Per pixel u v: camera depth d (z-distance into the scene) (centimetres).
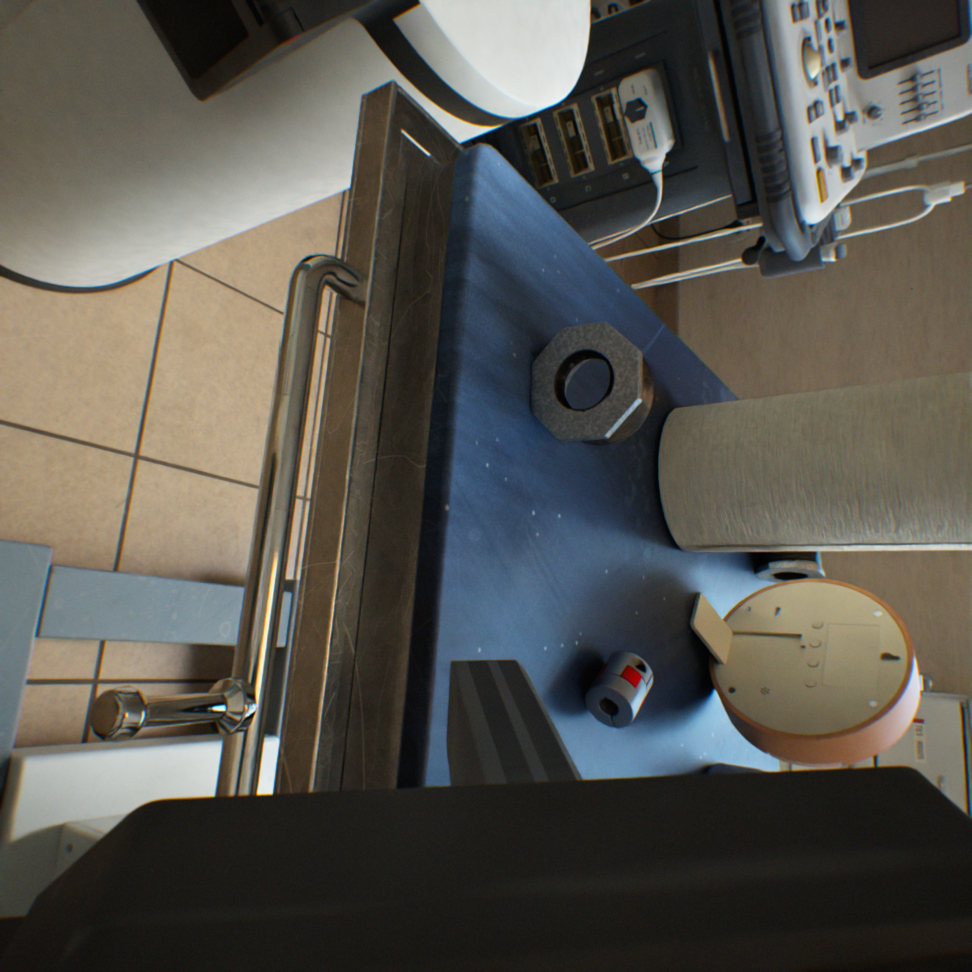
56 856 77.1
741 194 116.4
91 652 93.5
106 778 81.9
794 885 7.0
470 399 35.4
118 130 62.6
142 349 101.8
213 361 111.1
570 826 7.6
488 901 6.6
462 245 36.2
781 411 50.7
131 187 68.6
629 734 47.6
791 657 57.8
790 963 6.4
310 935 6.1
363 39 49.8
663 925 6.5
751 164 109.6
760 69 97.3
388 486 35.9
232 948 6.0
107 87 59.6
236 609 99.1
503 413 37.7
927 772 146.6
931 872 7.3
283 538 30.8
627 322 51.6
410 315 37.7
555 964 6.1
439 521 33.2
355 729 33.7
